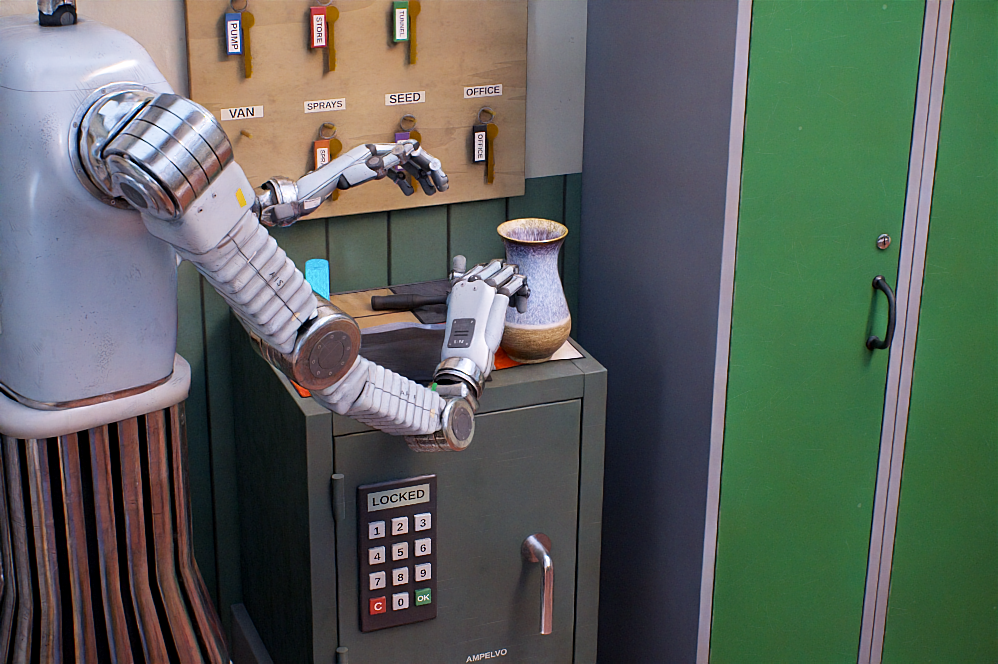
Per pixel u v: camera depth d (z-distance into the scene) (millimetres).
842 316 2479
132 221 1779
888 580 2691
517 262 2375
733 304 2405
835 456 2565
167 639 2006
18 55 1722
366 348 2433
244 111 2508
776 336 2450
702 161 2386
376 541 2370
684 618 2627
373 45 2543
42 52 1724
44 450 1844
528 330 2385
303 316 1888
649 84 2503
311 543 2343
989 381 2621
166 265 1840
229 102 2496
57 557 1899
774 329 2444
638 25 2511
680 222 2470
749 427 2489
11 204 1746
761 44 2275
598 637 2947
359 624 2418
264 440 2511
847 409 2542
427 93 2600
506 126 2666
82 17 1836
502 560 2467
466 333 2239
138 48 1779
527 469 2428
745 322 2422
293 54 2505
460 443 2166
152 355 1863
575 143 2743
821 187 2388
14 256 1766
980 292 2554
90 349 1814
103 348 1823
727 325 2413
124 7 2416
